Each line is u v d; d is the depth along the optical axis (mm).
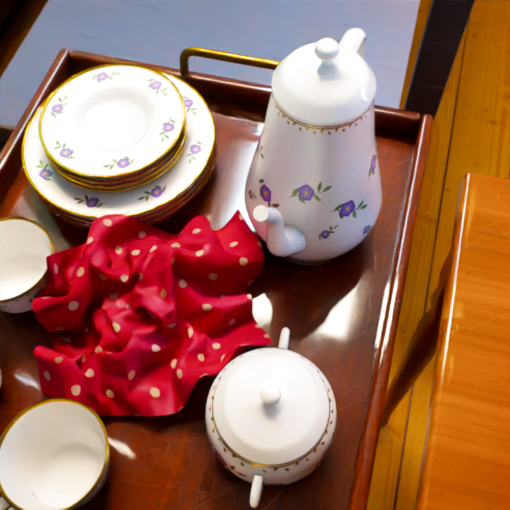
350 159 467
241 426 442
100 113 618
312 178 475
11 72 1308
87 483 499
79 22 1376
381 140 667
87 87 620
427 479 433
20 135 652
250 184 539
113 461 514
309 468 455
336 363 548
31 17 1737
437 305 692
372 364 547
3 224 564
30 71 1308
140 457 515
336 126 436
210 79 681
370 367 546
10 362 558
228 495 498
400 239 577
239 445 441
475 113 1523
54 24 1376
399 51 1304
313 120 431
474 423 450
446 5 755
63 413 494
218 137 676
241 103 695
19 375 552
